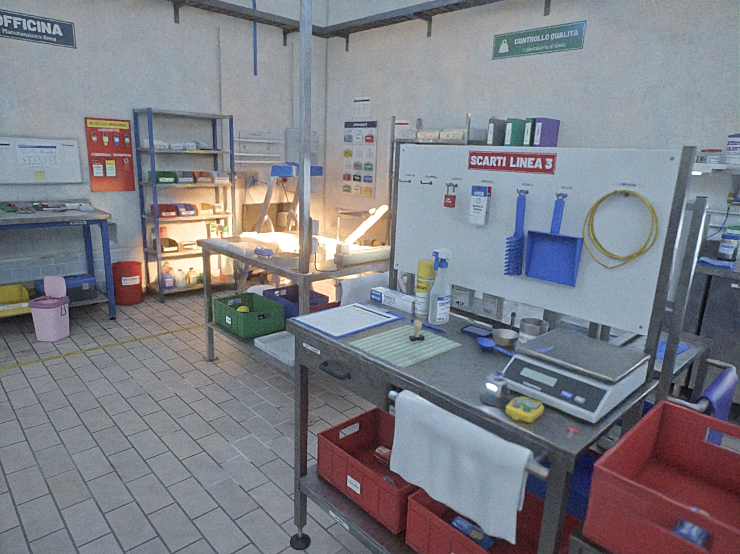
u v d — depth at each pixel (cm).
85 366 326.2
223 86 500.5
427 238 176.7
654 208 122.0
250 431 259.1
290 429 262.5
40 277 423.4
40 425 256.7
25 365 324.0
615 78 355.3
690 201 128.8
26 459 229.0
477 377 127.1
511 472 96.8
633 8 340.8
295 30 520.7
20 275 413.1
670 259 121.0
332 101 582.3
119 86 435.7
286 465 232.4
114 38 425.5
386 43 508.7
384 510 154.0
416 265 182.4
